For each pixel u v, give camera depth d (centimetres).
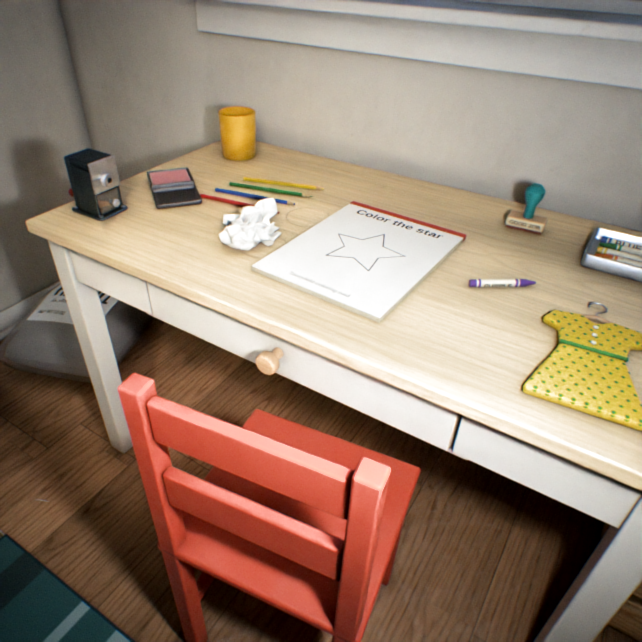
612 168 88.1
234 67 118.5
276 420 88.4
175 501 62.6
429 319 67.5
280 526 55.4
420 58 94.6
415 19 88.1
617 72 80.1
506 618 94.5
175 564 71.9
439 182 105.9
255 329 72.5
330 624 62.9
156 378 142.8
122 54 134.8
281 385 141.2
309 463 47.5
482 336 64.9
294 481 49.5
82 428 128.5
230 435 50.1
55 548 104.0
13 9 129.2
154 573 100.2
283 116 118.0
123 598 96.5
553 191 95.0
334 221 87.5
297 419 131.6
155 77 132.7
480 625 93.5
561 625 68.5
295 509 75.1
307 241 81.9
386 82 101.5
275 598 65.2
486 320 67.5
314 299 70.8
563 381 56.9
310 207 93.5
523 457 58.7
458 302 70.6
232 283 73.7
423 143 103.6
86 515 109.8
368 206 92.1
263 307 69.2
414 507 112.2
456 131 99.0
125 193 97.4
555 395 55.3
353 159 113.8
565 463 56.0
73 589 97.3
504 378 58.9
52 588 97.3
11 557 101.9
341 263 76.8
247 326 73.2
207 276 75.1
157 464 59.0
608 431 52.9
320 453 83.0
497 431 58.8
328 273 74.5
